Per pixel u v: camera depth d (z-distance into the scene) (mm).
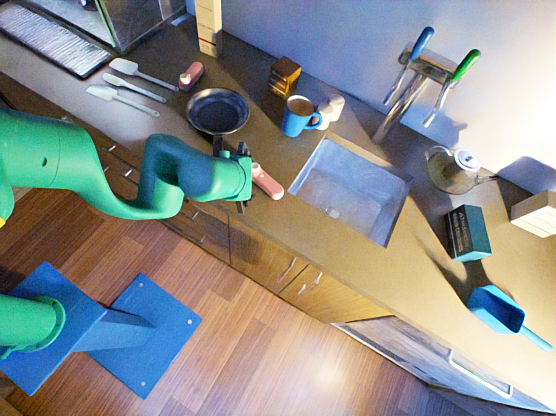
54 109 986
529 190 996
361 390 1463
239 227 939
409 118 1023
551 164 888
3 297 523
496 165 988
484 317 743
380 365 1528
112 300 1478
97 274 1522
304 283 1062
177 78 991
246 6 1007
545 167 905
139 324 1213
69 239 1579
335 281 871
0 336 507
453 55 798
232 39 1124
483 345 739
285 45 1050
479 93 839
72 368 1326
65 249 1553
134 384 1325
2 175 246
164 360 1385
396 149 994
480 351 731
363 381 1482
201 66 989
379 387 1480
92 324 669
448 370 1004
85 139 333
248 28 1074
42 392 1269
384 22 824
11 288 1432
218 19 951
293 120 866
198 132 904
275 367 1454
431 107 949
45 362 623
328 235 813
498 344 745
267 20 1008
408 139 1024
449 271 819
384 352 1377
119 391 1315
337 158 1074
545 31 659
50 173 308
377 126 1029
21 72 907
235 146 900
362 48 915
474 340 741
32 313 578
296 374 1453
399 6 774
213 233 1176
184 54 1048
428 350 942
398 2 768
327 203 1122
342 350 1535
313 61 1043
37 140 290
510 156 937
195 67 980
